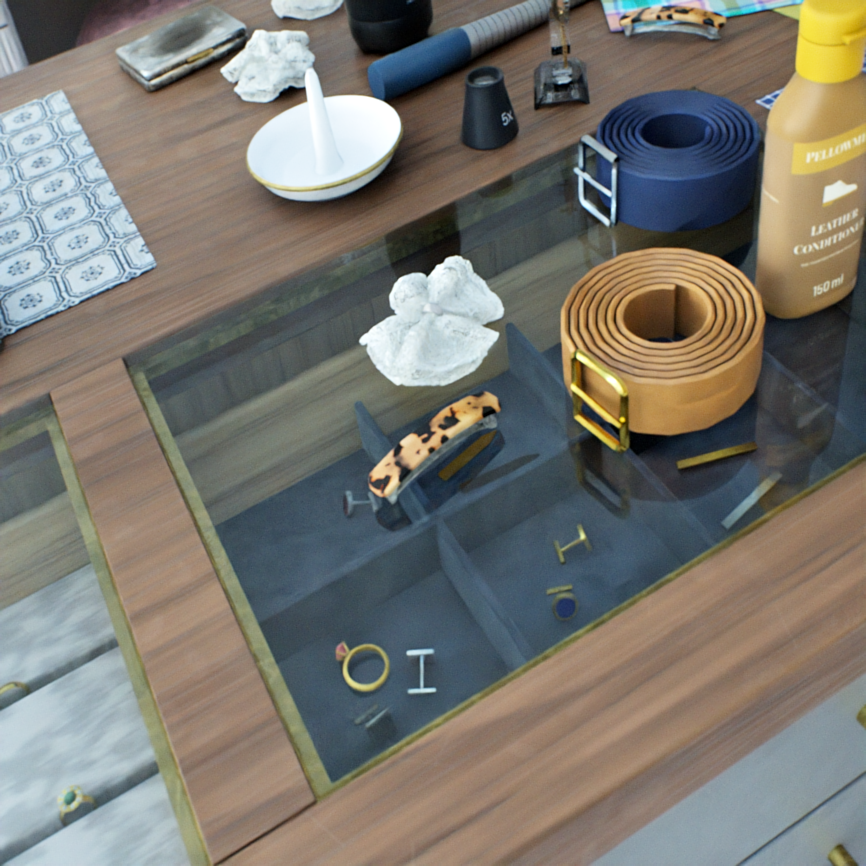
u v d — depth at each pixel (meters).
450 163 0.708
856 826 0.587
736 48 0.755
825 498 0.468
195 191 0.735
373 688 0.435
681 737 0.401
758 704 0.415
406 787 0.404
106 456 0.561
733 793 0.483
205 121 0.804
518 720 0.417
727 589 0.443
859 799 0.568
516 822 0.388
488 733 0.415
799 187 0.503
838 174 0.503
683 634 0.432
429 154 0.720
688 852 0.492
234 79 0.837
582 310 0.525
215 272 0.663
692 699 0.411
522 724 0.415
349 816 0.400
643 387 0.486
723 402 0.495
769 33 0.762
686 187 0.593
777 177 0.508
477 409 0.518
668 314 0.537
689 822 0.475
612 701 0.416
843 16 0.461
